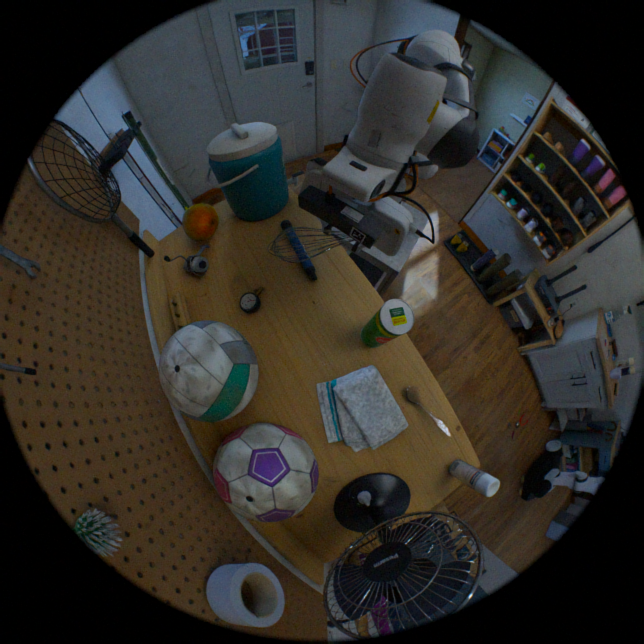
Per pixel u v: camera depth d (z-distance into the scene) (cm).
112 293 27.7
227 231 61.2
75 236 18.2
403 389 45.8
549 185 54.8
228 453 25.1
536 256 106.3
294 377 47.1
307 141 188.8
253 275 55.6
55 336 11.4
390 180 20.1
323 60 93.9
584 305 70.5
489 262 160.4
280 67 90.1
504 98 114.3
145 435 20.8
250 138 36.4
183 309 48.2
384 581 9.1
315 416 44.1
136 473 14.4
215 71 69.4
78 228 19.1
